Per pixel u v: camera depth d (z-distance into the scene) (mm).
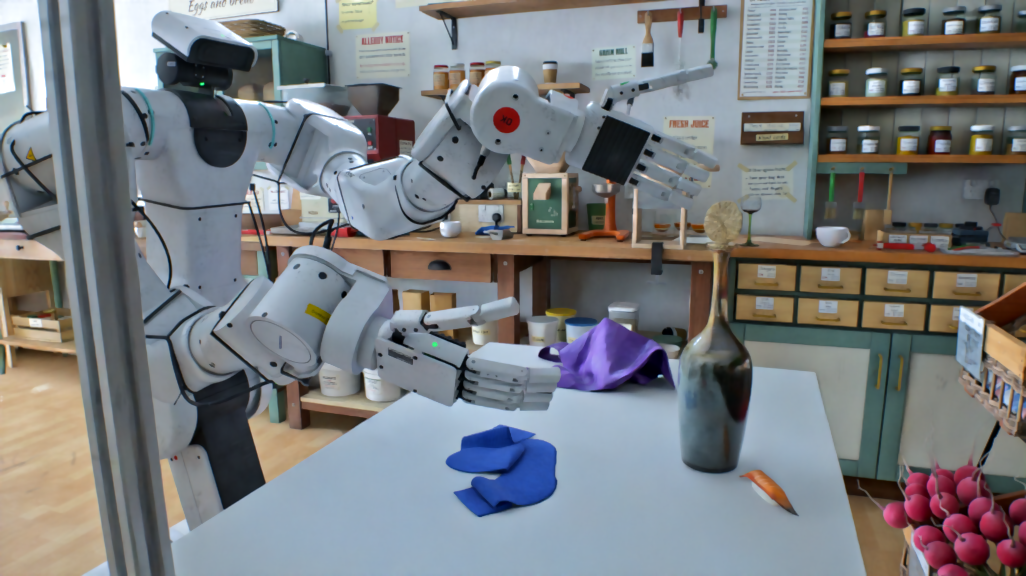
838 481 880
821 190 2581
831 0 2440
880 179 2504
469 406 1184
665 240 2350
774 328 2261
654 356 1337
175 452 1011
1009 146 2249
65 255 256
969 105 2305
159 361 781
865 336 2167
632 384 1298
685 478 899
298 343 603
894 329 2152
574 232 2813
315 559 713
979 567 1031
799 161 2590
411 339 590
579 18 2777
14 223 3608
